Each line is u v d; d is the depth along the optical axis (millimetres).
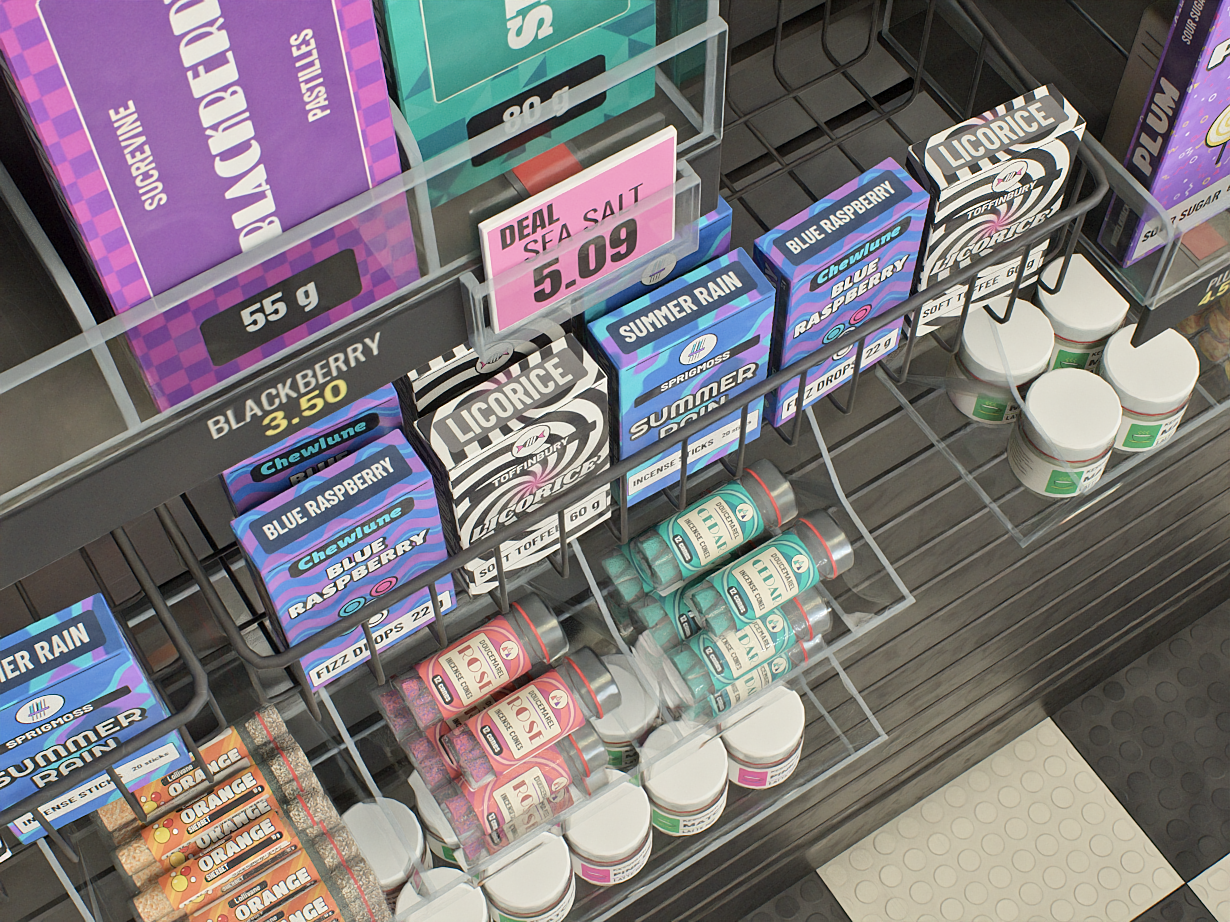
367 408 550
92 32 306
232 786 814
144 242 352
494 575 610
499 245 405
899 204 585
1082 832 1876
